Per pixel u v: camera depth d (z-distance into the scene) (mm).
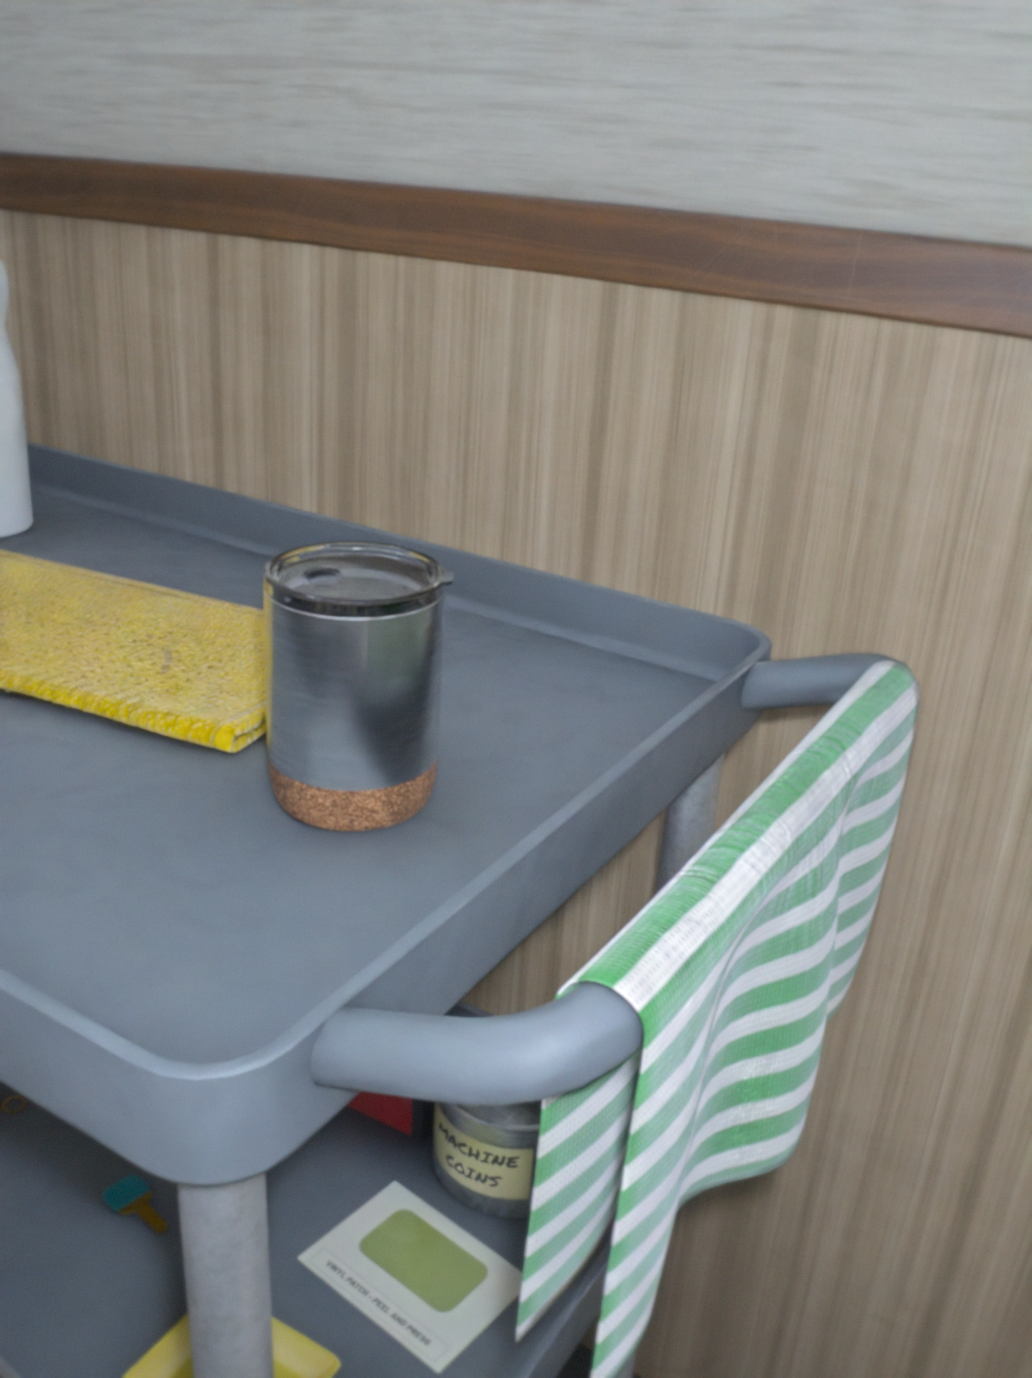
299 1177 774
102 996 417
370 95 816
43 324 1044
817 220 694
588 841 503
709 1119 468
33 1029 366
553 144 761
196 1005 416
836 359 710
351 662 486
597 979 344
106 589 730
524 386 822
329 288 878
